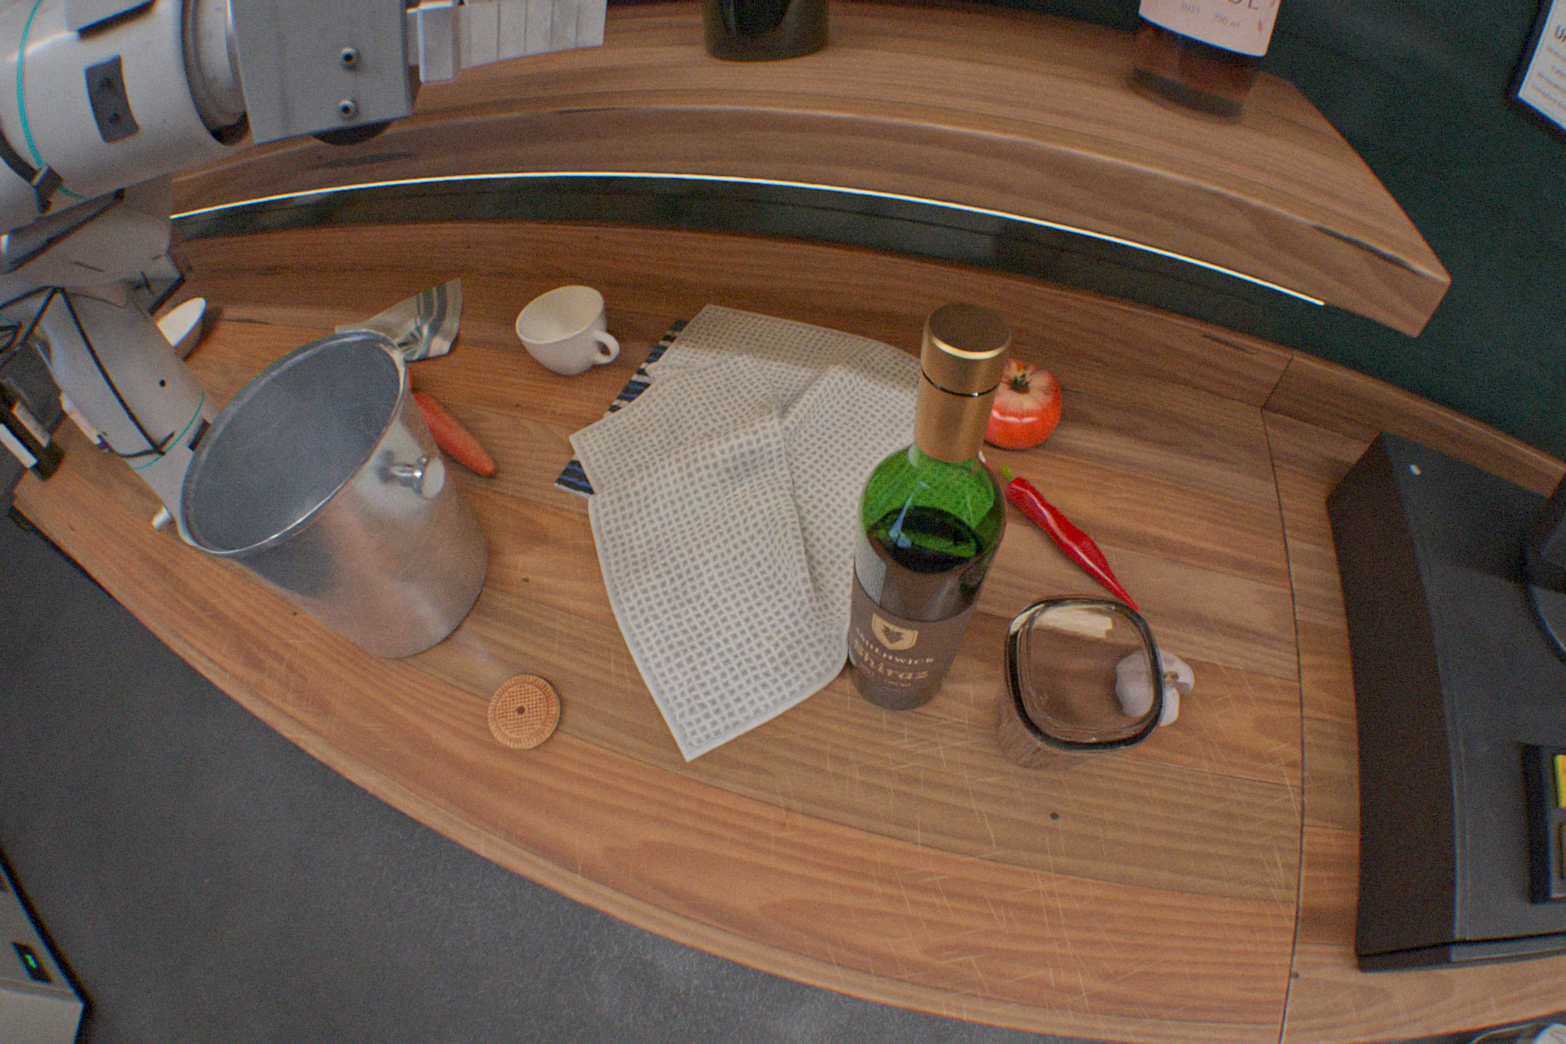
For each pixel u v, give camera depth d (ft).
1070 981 1.100
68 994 2.335
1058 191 0.825
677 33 1.171
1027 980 1.112
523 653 1.581
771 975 3.518
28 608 5.045
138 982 2.878
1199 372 1.988
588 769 1.411
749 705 1.487
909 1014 3.338
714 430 1.916
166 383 1.486
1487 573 1.180
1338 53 1.046
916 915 1.212
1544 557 0.893
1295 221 0.709
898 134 0.832
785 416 1.859
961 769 1.390
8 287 0.862
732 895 1.249
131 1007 2.718
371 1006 3.214
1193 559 1.669
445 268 2.641
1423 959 0.785
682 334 2.225
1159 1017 1.025
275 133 0.475
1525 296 1.208
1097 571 1.606
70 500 2.013
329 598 1.240
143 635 4.880
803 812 1.350
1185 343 1.922
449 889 3.775
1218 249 0.797
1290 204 0.715
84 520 1.928
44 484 2.108
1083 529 1.741
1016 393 1.812
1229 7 0.694
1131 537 1.719
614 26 1.277
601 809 1.357
